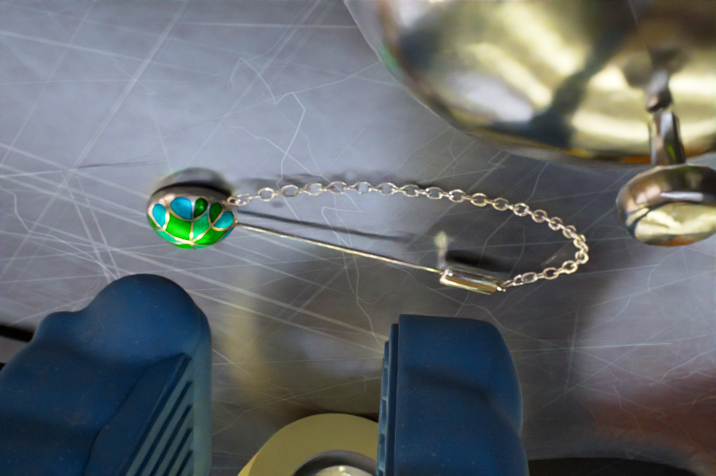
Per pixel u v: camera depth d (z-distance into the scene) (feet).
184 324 0.782
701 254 1.049
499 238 1.024
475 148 0.926
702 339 1.168
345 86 0.866
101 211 0.984
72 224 0.998
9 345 1.138
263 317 1.122
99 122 0.894
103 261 1.043
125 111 0.884
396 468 0.699
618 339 1.166
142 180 0.951
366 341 1.161
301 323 1.132
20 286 1.073
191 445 0.822
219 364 1.193
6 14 0.803
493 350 0.795
